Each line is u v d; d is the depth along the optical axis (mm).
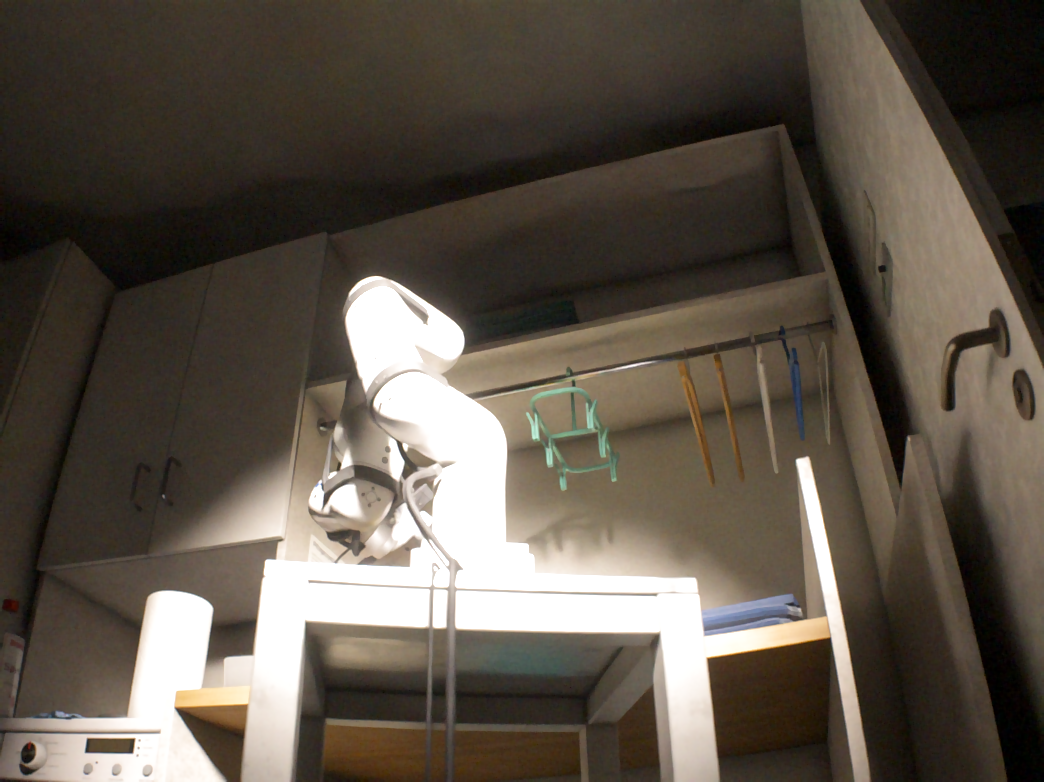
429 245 2135
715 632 1076
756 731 1362
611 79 2164
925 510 1054
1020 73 2093
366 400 970
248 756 627
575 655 884
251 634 1998
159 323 2122
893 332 1446
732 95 2200
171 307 2142
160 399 1960
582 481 1960
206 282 2151
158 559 1729
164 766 1160
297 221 2544
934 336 1152
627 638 742
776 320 1691
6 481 1789
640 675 831
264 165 2368
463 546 866
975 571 1121
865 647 1554
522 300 2304
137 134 2256
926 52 2063
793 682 1136
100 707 1856
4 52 2005
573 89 2190
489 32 2050
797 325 1704
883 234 1357
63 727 1277
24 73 2064
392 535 1139
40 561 1797
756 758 1506
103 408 2011
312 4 1971
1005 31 1991
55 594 1811
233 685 1281
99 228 2533
